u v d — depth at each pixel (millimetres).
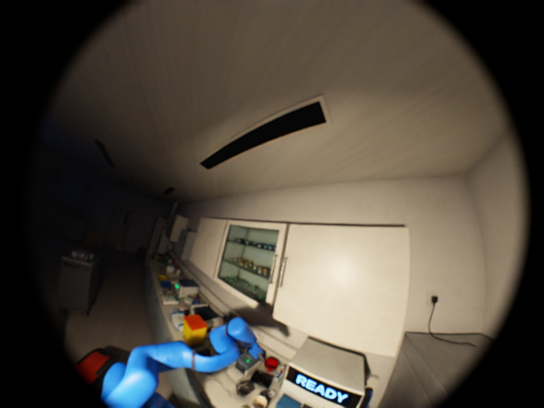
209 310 1163
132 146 923
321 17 163
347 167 837
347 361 401
